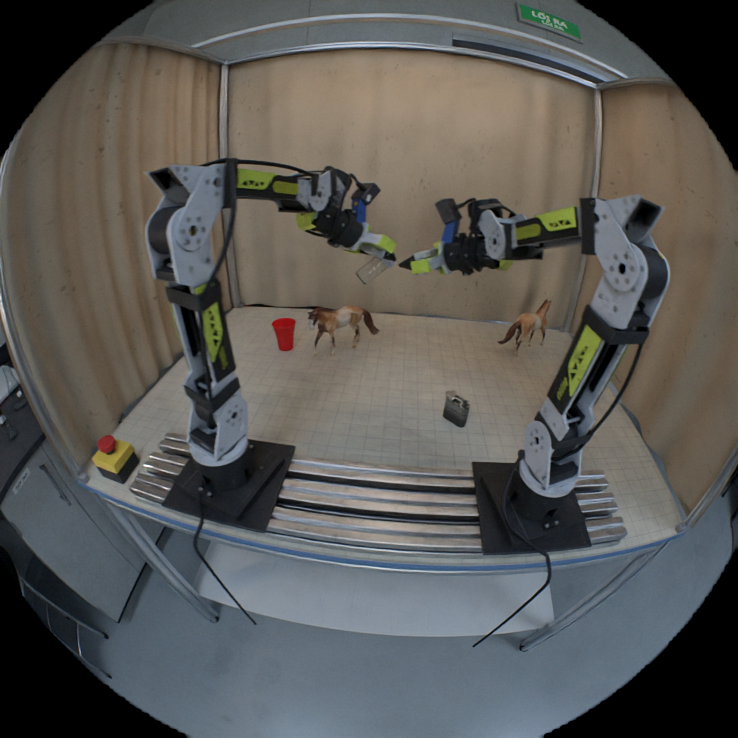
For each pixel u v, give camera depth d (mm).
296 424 728
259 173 385
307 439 691
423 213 1049
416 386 859
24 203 327
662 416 600
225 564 1030
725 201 311
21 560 716
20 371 378
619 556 456
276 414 754
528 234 410
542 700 640
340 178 566
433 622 880
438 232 1087
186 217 316
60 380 508
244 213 1121
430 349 1023
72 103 326
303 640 983
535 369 938
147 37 391
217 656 862
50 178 369
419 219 1058
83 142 425
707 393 458
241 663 857
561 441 396
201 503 468
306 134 960
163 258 361
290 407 777
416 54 776
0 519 634
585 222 305
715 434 404
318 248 1168
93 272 575
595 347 321
